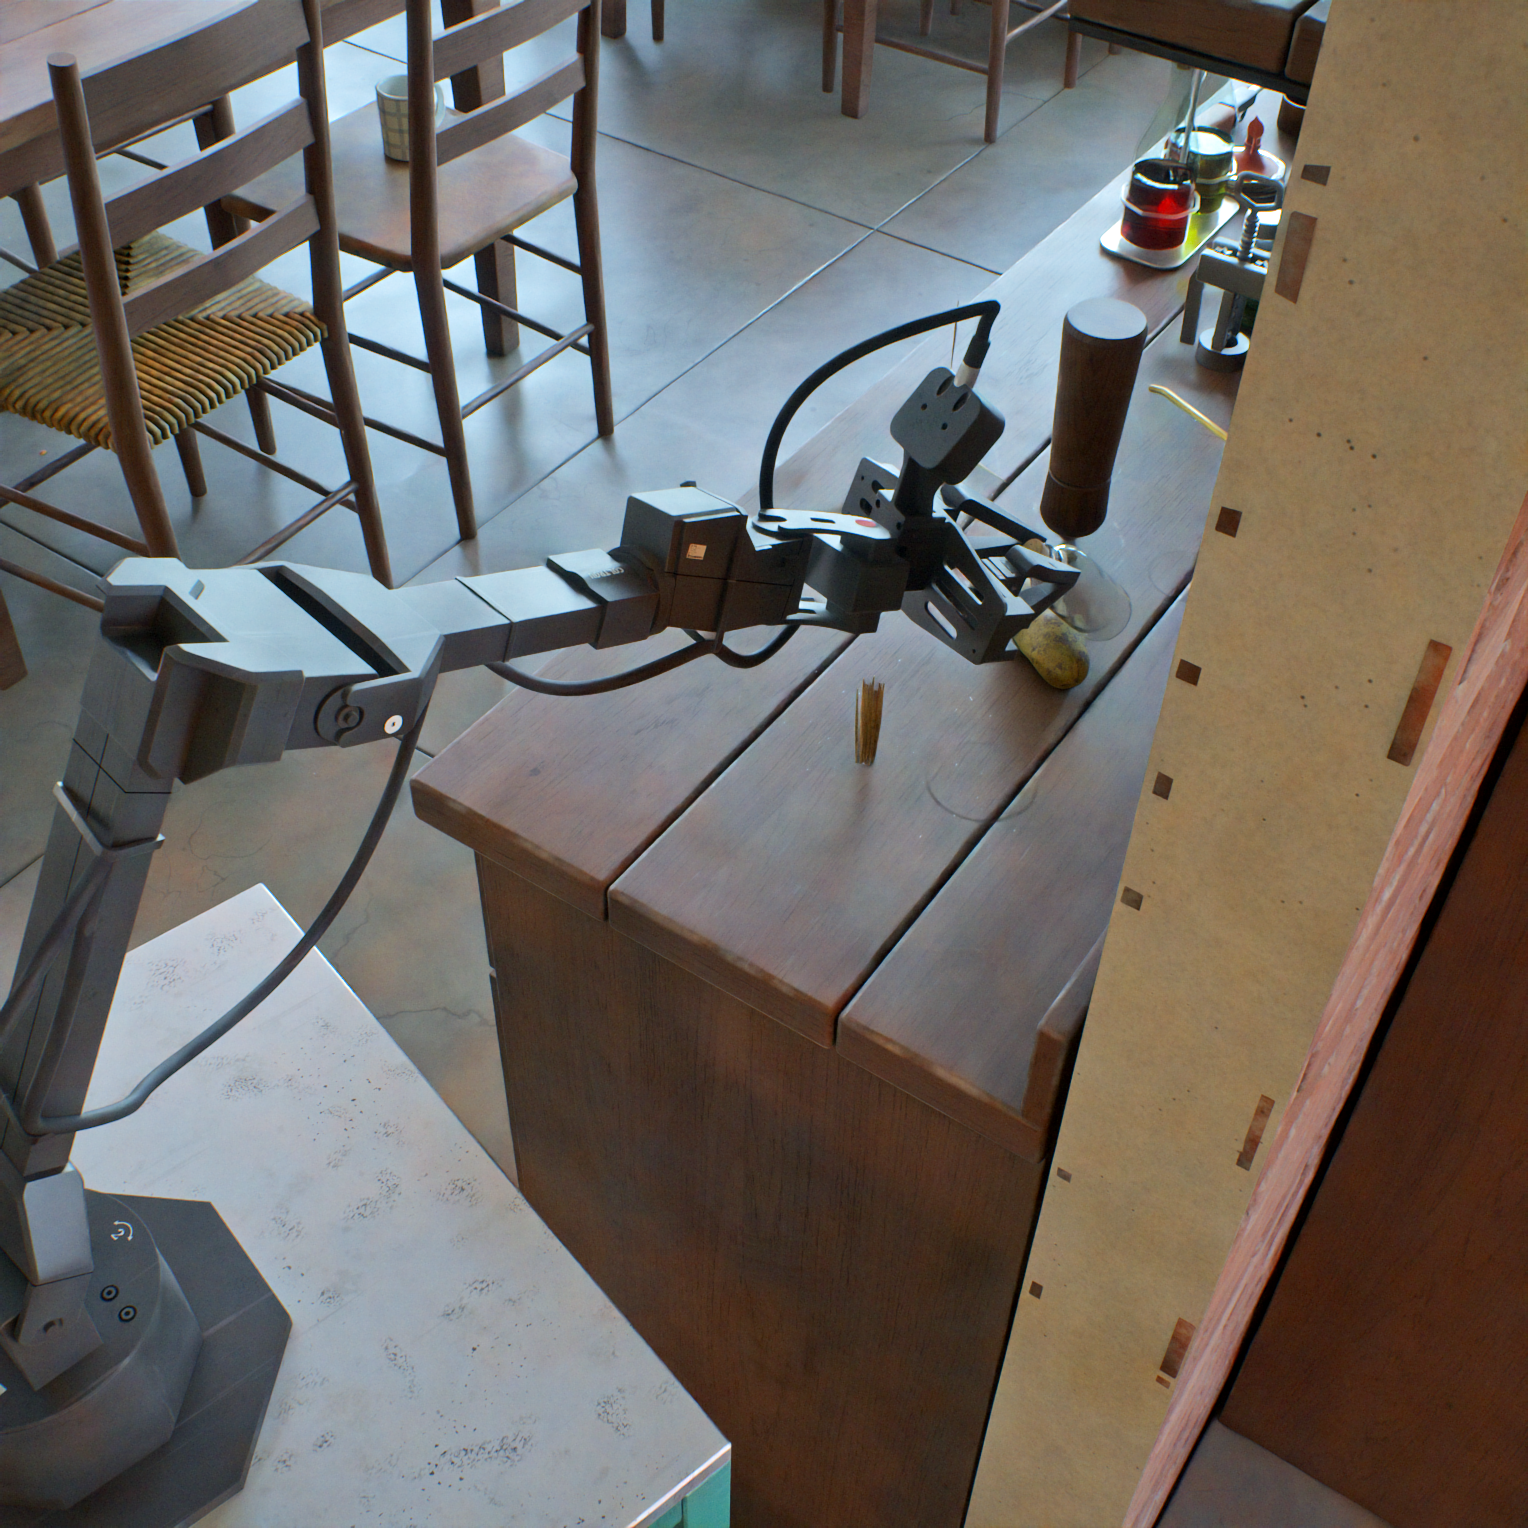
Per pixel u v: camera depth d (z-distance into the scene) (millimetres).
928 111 3820
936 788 1107
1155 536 1299
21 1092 746
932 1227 1071
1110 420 1194
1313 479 612
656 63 3941
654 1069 1154
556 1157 1321
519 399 2986
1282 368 594
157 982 1059
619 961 1098
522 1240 947
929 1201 1055
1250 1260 1165
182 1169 970
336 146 2635
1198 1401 1358
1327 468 606
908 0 4242
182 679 666
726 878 1048
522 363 3064
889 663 1189
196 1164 973
